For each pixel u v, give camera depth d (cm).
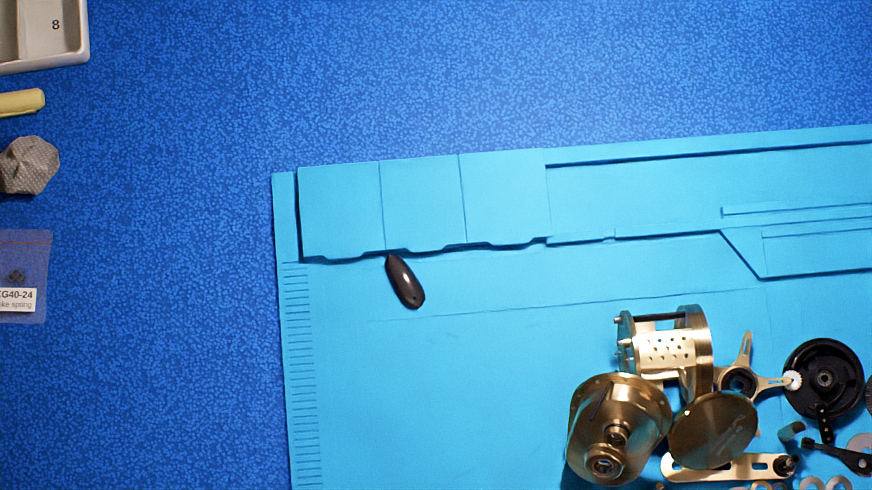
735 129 100.5
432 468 93.8
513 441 94.3
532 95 101.0
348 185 97.9
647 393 88.4
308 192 97.8
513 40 102.1
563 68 101.6
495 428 94.5
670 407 88.8
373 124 100.4
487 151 99.9
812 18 102.8
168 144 99.9
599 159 98.8
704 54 101.9
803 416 94.8
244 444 94.5
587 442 90.1
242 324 96.6
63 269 97.5
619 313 96.6
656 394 88.3
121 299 97.0
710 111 100.8
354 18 102.4
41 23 101.9
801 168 99.4
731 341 96.1
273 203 98.4
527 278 97.2
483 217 97.4
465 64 101.6
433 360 95.7
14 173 97.2
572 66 101.6
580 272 97.3
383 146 99.9
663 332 89.0
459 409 94.8
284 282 97.0
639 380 88.0
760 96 101.1
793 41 102.3
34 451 94.2
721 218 98.5
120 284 97.3
